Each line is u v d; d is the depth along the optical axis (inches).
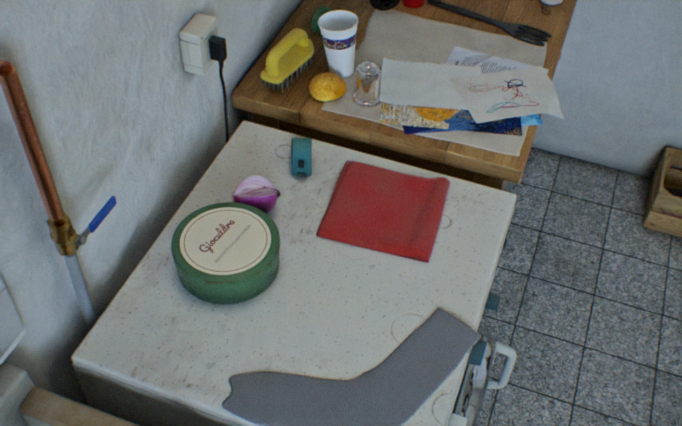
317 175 56.39
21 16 36.97
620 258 96.26
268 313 47.91
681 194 101.30
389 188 55.45
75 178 45.10
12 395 41.84
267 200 51.74
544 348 86.87
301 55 63.33
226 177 55.99
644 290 92.92
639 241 98.27
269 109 61.54
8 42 36.61
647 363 85.89
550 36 68.49
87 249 48.63
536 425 80.36
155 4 48.14
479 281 50.09
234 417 43.13
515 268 94.70
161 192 56.22
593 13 93.12
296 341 46.57
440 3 71.60
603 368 85.28
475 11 71.16
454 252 51.72
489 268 50.86
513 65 65.48
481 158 57.55
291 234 52.41
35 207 42.19
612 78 98.10
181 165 58.14
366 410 43.37
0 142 38.02
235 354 45.83
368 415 43.16
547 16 70.92
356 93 61.19
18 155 39.59
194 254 47.78
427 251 51.27
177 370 44.98
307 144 55.27
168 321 47.30
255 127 59.83
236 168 56.66
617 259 96.13
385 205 54.29
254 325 47.27
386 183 55.77
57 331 48.02
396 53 66.29
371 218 53.40
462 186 56.03
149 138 52.20
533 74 64.67
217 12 56.60
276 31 68.77
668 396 83.13
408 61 65.46
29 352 45.71
